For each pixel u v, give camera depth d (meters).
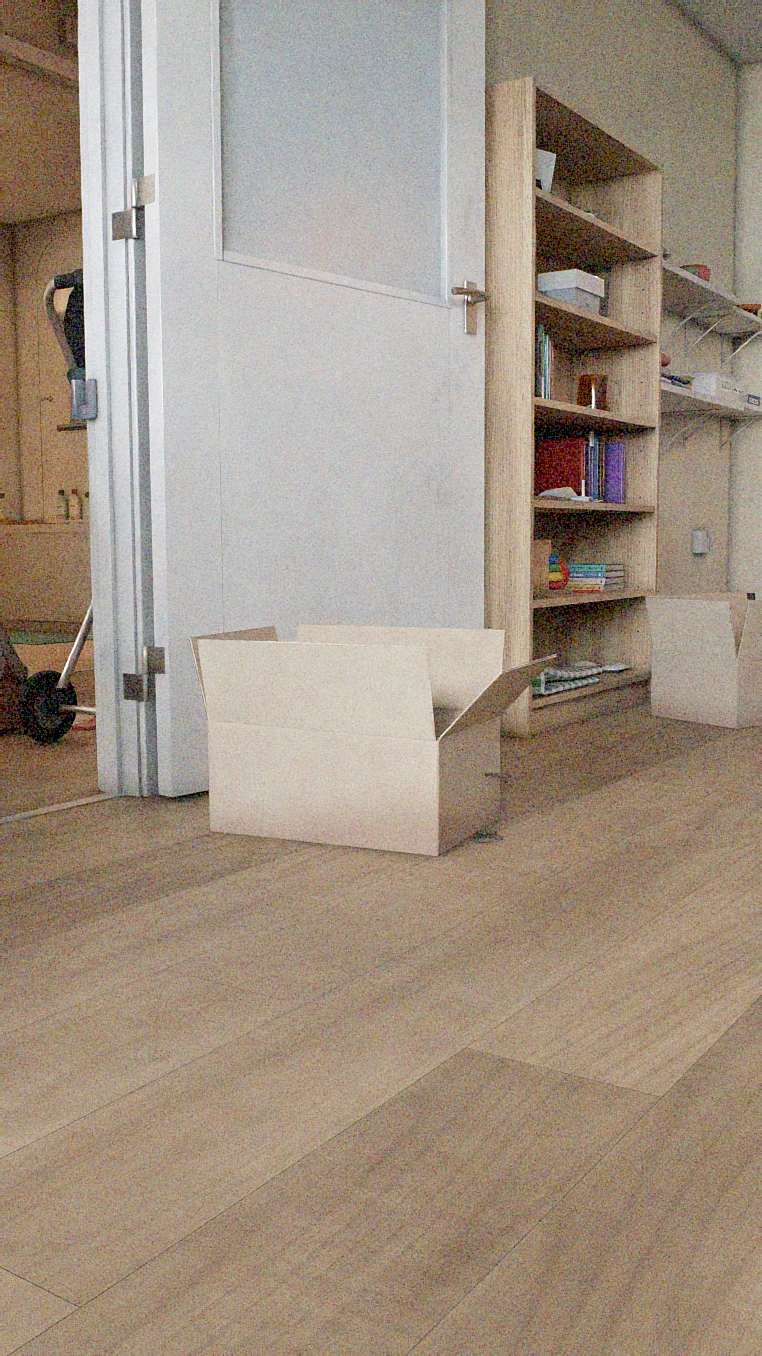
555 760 2.617
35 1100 1.039
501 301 2.821
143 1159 0.939
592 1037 1.167
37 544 6.230
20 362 7.178
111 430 2.214
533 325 2.794
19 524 6.943
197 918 1.542
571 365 3.575
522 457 2.831
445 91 2.633
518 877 1.720
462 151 2.690
